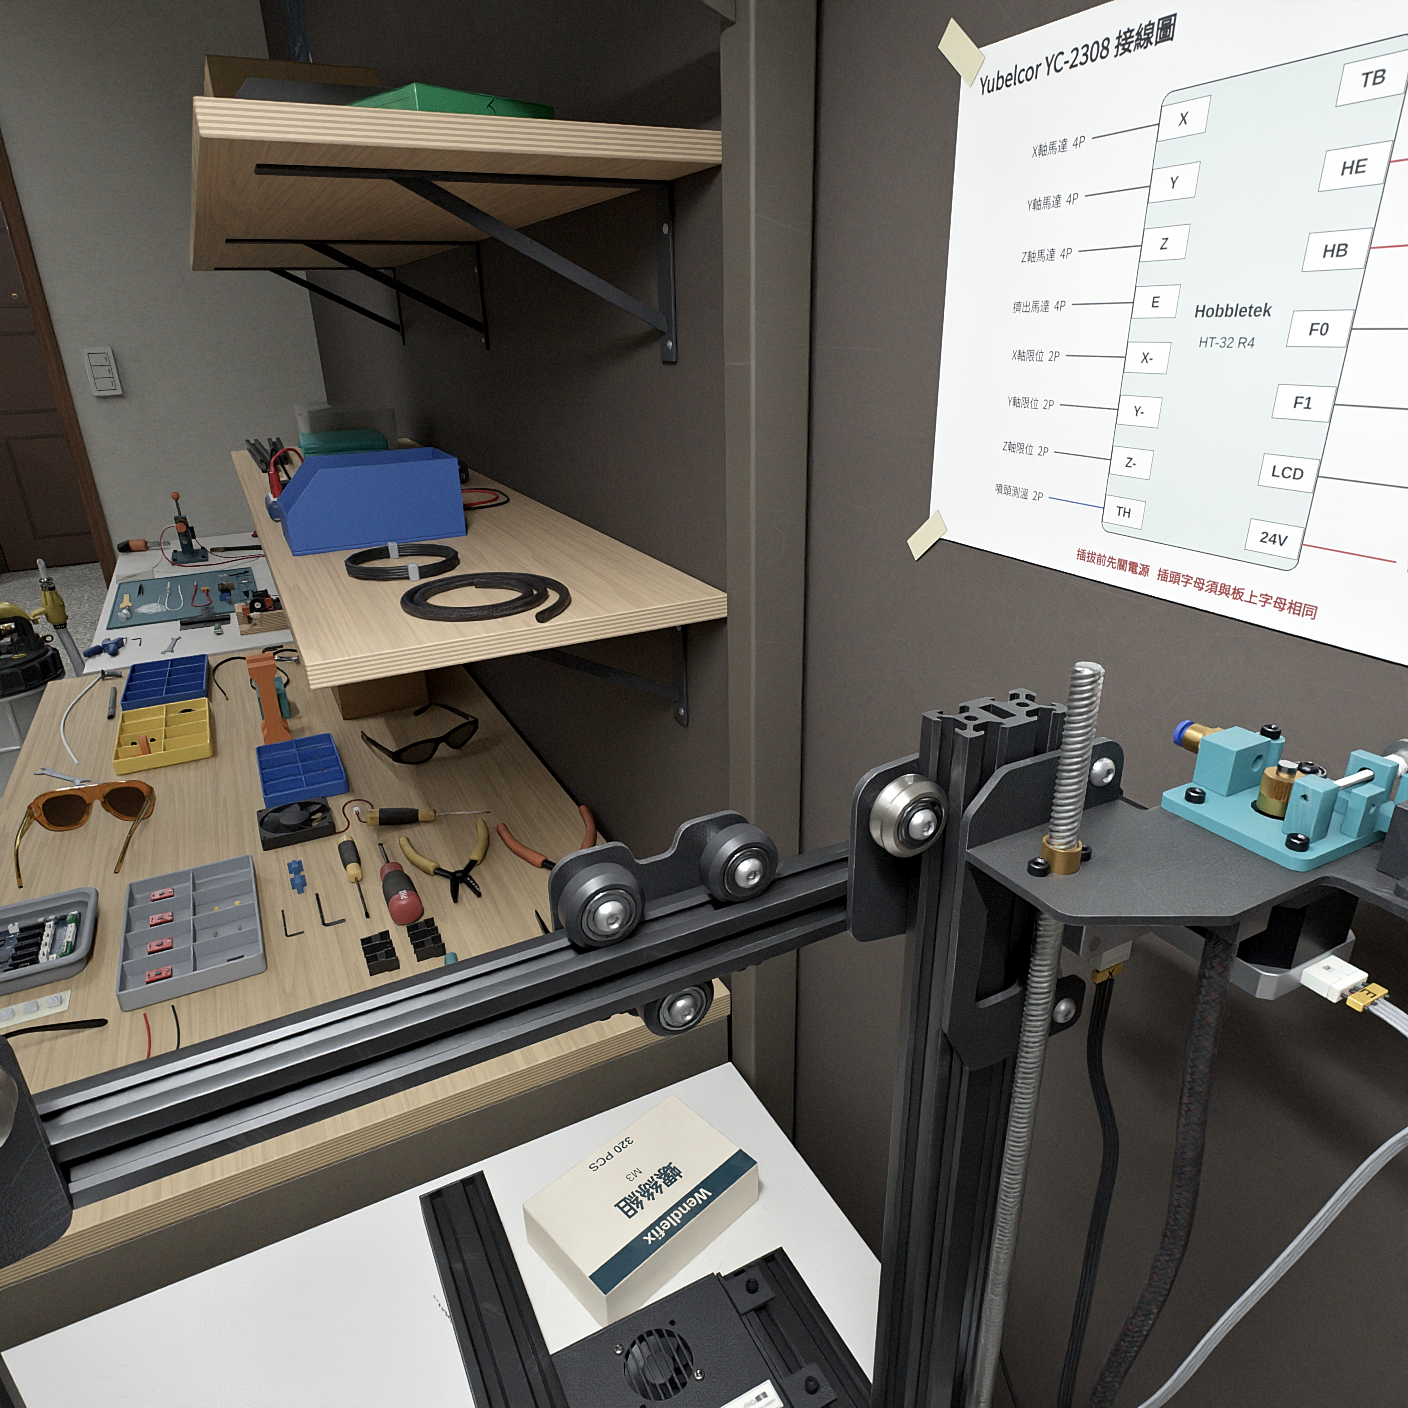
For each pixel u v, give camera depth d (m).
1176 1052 0.409
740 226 0.507
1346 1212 0.352
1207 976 0.258
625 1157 0.623
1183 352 0.341
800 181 0.501
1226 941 0.251
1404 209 0.272
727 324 0.539
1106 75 0.347
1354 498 0.299
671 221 0.665
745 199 0.498
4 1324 0.620
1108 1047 0.445
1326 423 0.303
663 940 0.262
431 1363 0.536
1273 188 0.303
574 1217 0.582
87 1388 0.528
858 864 0.283
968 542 0.461
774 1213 0.621
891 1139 0.335
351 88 0.761
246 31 2.378
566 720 1.158
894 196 0.462
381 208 0.768
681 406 0.712
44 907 0.944
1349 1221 0.351
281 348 2.647
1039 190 0.384
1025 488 0.421
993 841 0.268
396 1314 0.564
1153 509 0.365
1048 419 0.402
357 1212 0.629
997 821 0.266
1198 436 0.343
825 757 0.624
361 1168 0.709
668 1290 0.573
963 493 0.457
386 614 0.673
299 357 2.674
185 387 2.574
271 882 1.007
